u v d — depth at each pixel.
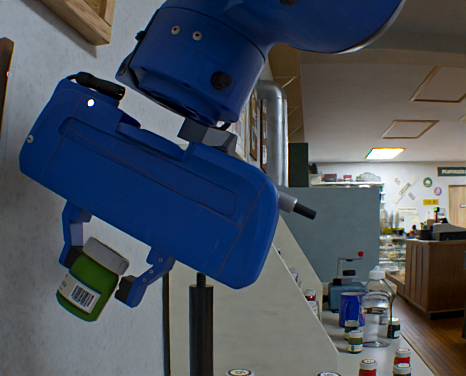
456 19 2.736
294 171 4.786
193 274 0.704
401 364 0.677
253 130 1.867
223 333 0.687
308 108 5.557
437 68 3.768
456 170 9.650
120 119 0.301
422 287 4.755
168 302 0.749
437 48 3.034
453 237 4.517
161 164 0.281
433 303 4.453
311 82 4.512
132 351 0.578
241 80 0.277
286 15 0.222
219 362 0.683
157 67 0.259
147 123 0.661
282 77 3.179
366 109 5.497
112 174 0.283
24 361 0.325
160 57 0.260
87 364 0.444
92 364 0.456
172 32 0.260
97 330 0.478
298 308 0.670
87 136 0.293
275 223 0.277
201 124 0.321
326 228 1.740
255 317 0.681
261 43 0.280
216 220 0.268
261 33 0.274
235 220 0.266
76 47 0.435
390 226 7.750
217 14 0.259
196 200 0.274
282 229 1.518
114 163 0.284
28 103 0.354
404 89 4.566
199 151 0.264
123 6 0.552
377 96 4.899
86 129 0.294
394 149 8.222
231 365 0.680
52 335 0.380
